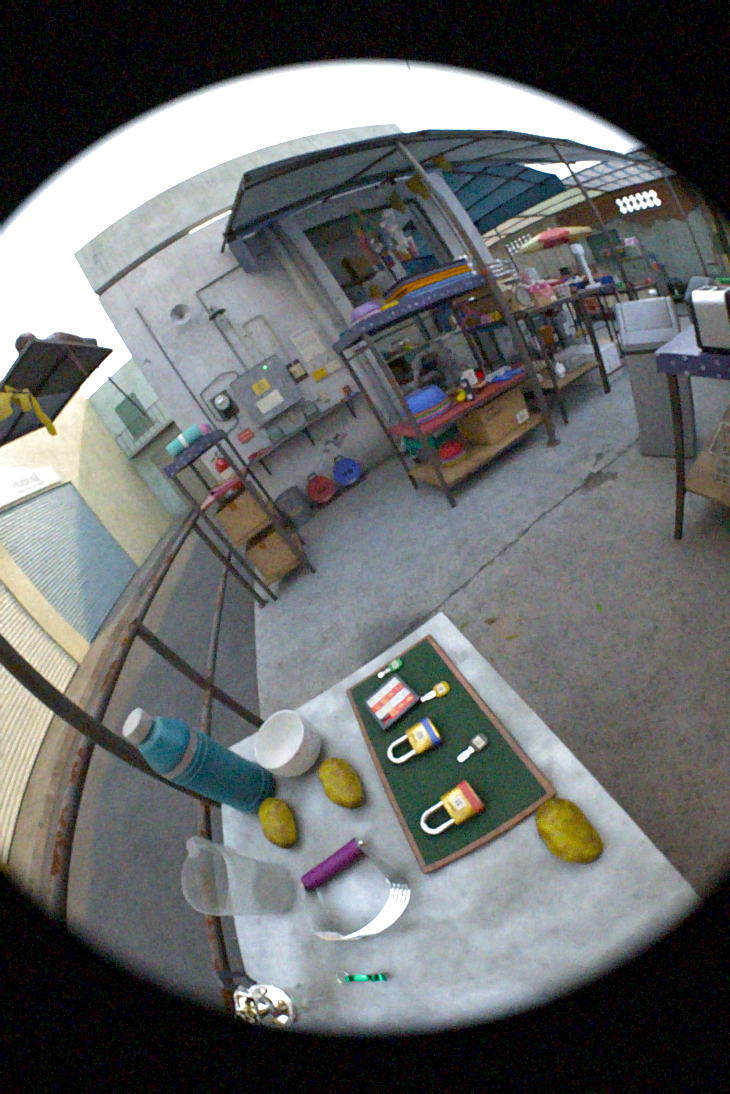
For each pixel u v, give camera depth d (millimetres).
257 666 1794
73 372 1799
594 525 1281
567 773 303
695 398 1416
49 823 1265
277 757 524
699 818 313
